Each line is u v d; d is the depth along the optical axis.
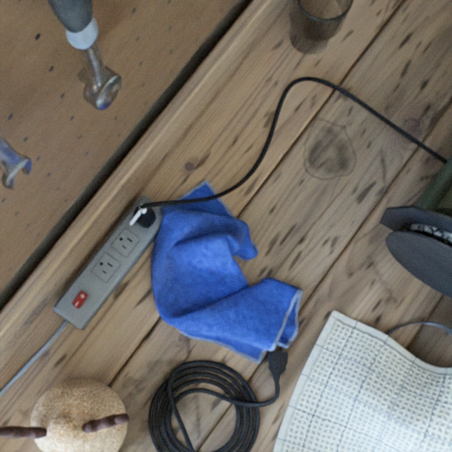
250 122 1.005
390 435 0.879
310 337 0.947
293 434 0.920
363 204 0.983
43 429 0.747
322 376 0.931
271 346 0.907
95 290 0.925
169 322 0.922
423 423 0.853
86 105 0.638
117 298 0.956
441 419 0.852
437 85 1.017
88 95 0.542
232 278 0.938
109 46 0.596
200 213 0.935
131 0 0.573
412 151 0.999
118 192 0.873
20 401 0.929
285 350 0.944
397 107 1.010
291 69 1.020
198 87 0.887
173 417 0.926
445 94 1.014
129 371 0.937
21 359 0.939
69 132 0.645
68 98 0.592
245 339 0.908
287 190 0.986
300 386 0.932
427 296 0.959
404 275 0.964
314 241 0.972
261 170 0.991
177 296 0.947
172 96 0.957
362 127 1.004
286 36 1.030
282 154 0.998
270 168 0.992
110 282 0.927
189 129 0.992
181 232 0.927
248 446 0.914
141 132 0.939
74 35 0.454
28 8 0.443
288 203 0.982
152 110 0.917
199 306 0.945
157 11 0.640
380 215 0.980
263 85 1.015
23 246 0.744
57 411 0.755
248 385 0.929
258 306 0.923
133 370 0.938
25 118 0.544
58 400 0.767
